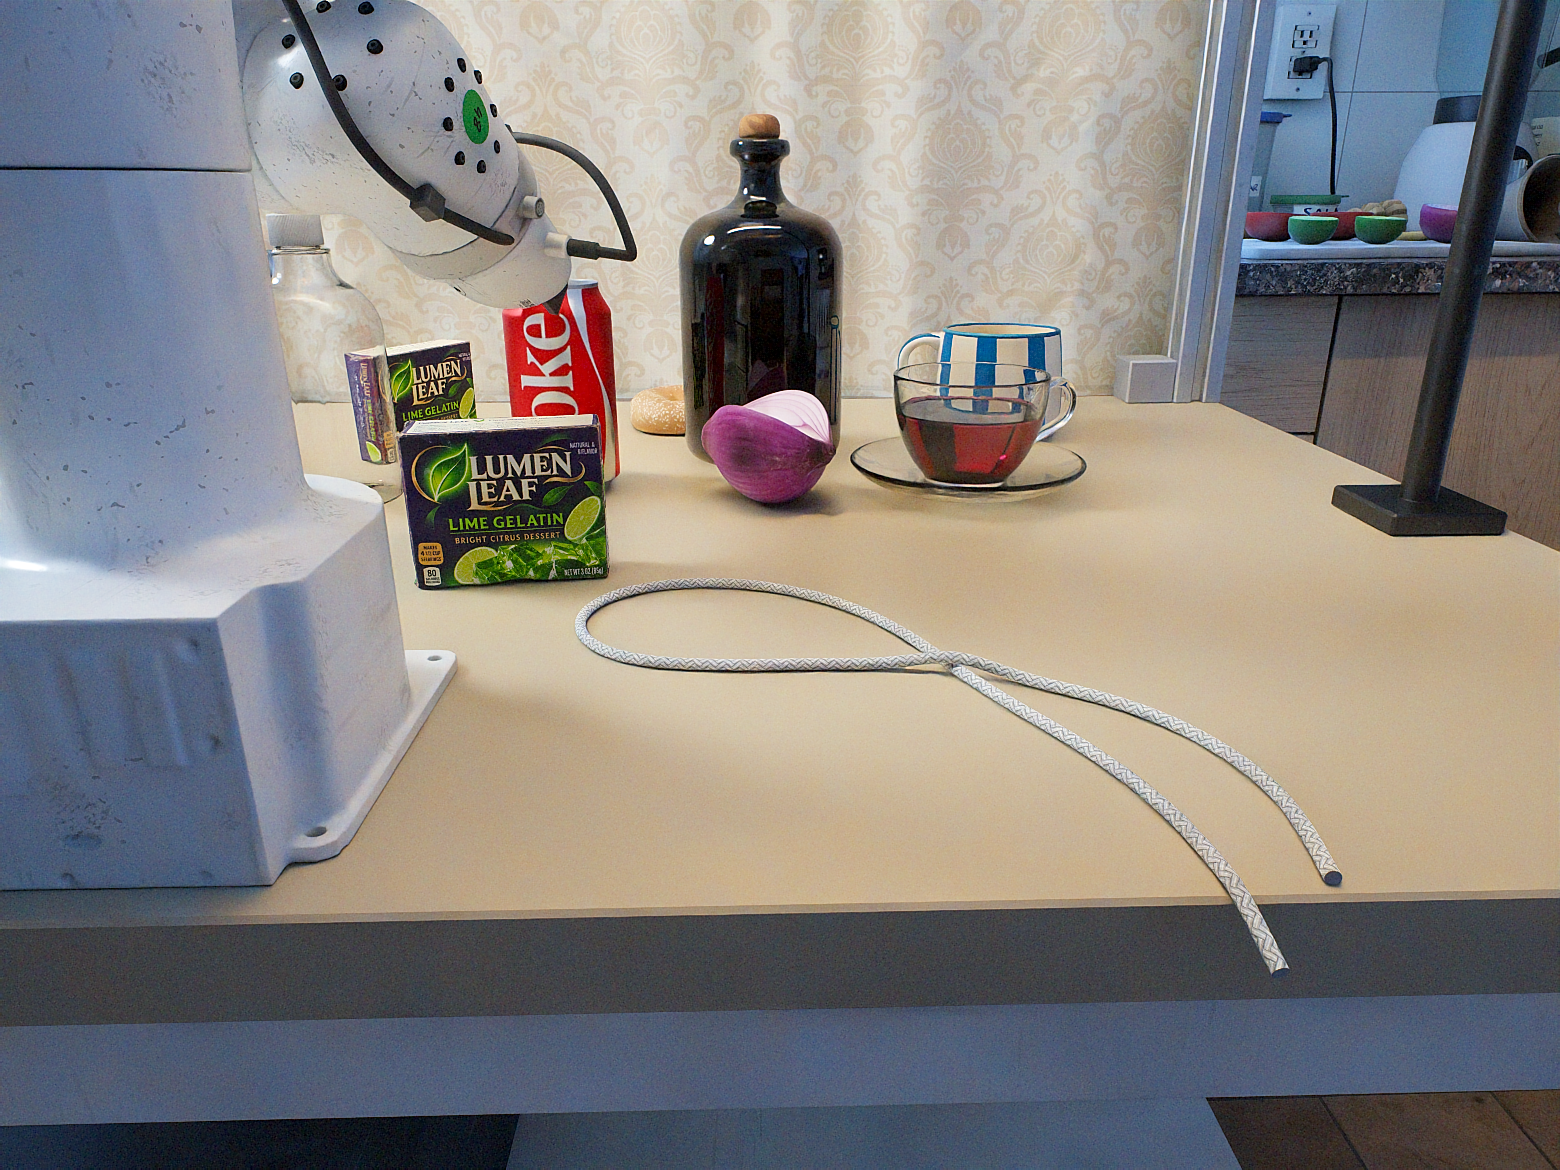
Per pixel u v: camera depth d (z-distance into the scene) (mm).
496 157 448
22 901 264
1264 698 365
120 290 258
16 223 247
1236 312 1057
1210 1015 287
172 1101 289
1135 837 287
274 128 409
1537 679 378
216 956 260
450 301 889
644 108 839
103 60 243
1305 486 630
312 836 285
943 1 811
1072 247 879
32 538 276
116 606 249
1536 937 267
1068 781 314
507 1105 292
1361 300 1057
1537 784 311
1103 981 269
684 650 407
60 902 263
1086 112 843
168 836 263
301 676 273
